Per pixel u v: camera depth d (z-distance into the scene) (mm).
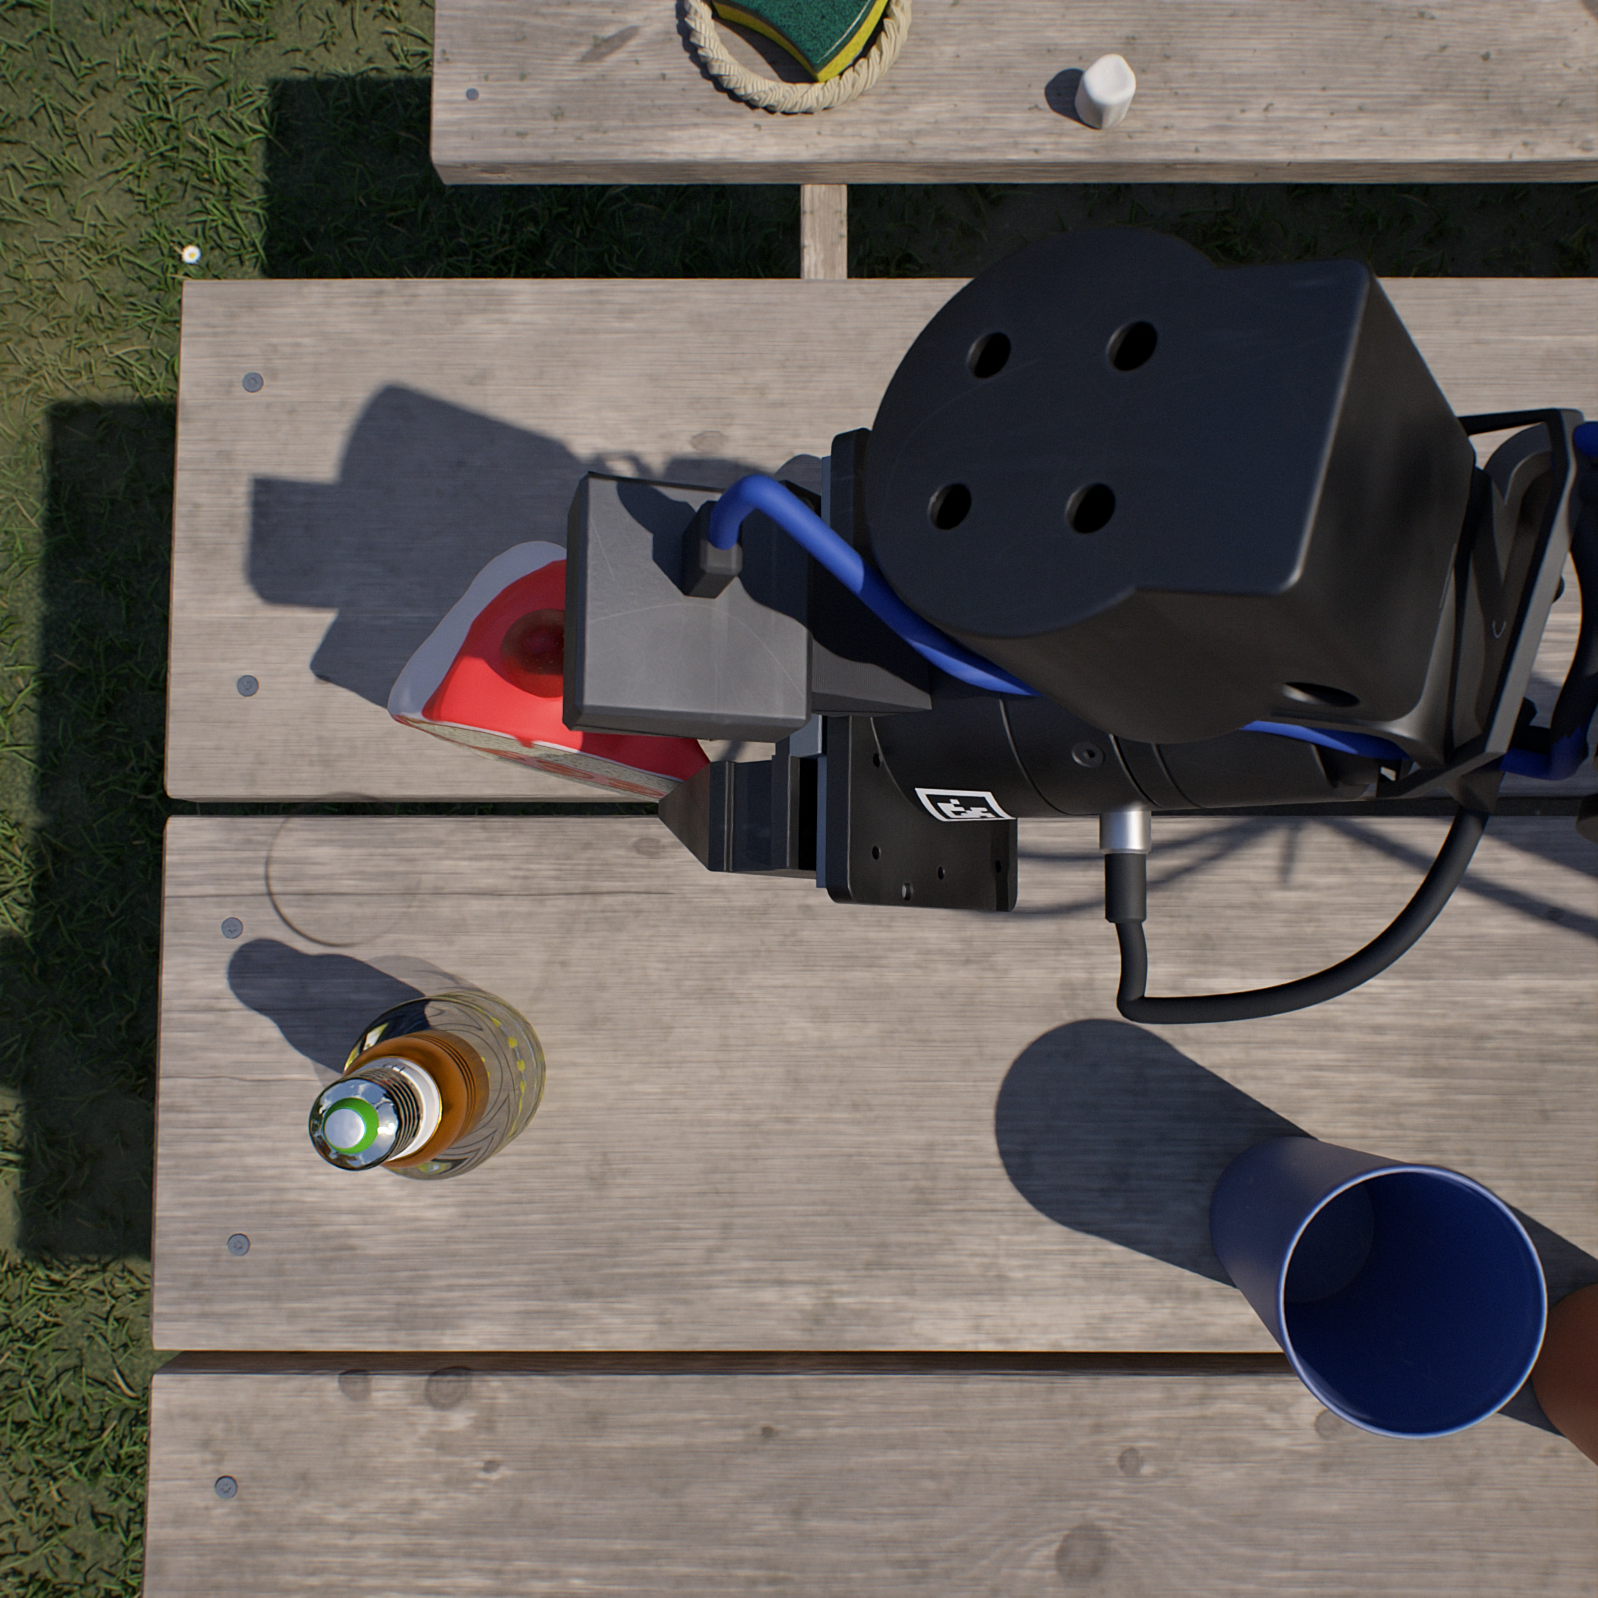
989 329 197
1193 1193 476
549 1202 477
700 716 235
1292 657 186
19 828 1235
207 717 490
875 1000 481
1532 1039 479
